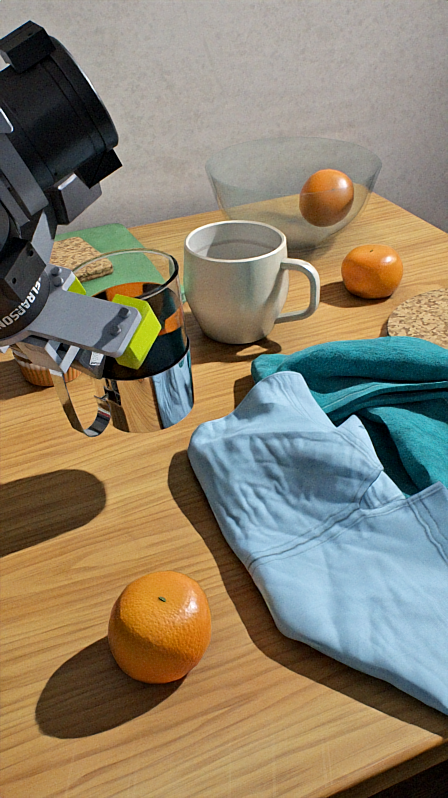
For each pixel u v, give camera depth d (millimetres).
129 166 1003
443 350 646
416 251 929
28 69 361
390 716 439
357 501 536
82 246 914
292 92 1042
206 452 593
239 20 967
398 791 1169
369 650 455
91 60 922
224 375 727
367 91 1086
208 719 442
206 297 732
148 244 974
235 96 1014
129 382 532
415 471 559
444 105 1147
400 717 439
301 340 773
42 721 445
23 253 396
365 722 437
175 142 1012
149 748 429
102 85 941
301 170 1106
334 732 433
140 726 440
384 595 493
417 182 1197
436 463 557
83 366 464
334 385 640
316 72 1042
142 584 462
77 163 383
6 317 419
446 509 529
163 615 444
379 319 801
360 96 1086
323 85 1055
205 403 692
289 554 522
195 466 597
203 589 519
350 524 533
